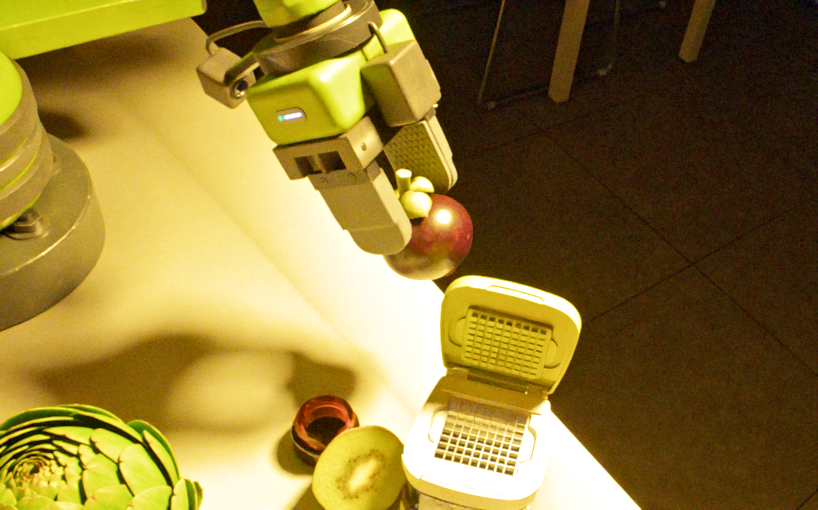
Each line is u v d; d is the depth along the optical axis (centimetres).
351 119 42.7
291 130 43.1
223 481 50.8
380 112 44.9
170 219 63.9
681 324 192.0
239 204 66.6
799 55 296.4
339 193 46.2
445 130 220.7
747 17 307.3
